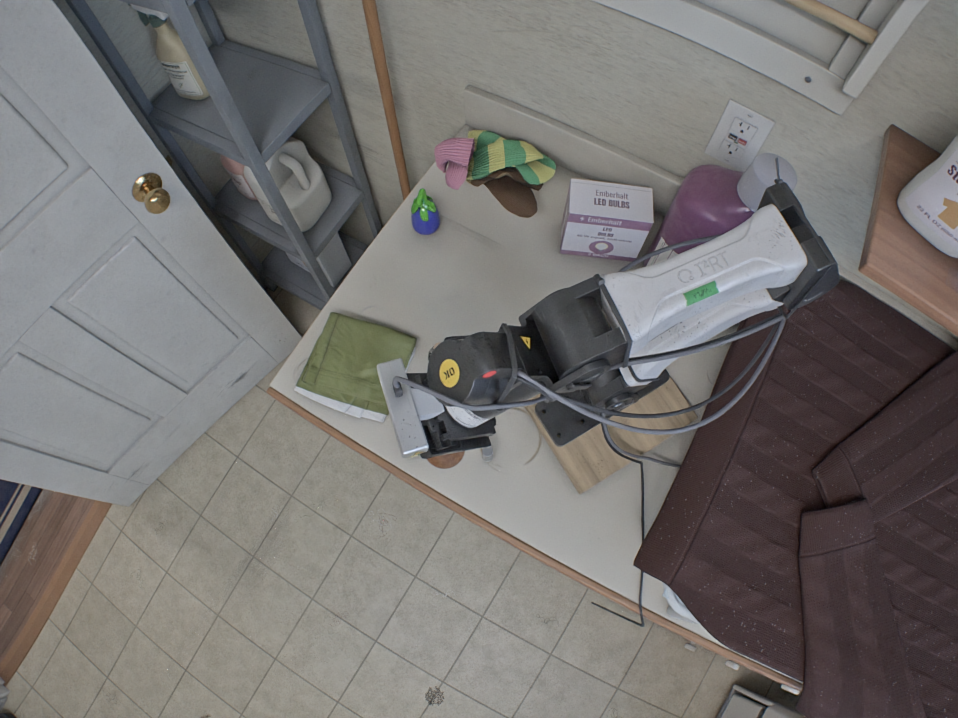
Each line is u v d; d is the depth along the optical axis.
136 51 0.951
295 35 1.016
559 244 0.901
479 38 0.807
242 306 1.420
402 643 1.496
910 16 0.399
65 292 0.930
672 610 0.683
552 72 0.797
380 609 1.530
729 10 0.547
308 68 1.056
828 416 0.673
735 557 0.616
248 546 1.588
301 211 1.280
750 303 0.530
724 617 0.592
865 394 0.683
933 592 0.585
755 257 0.444
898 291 0.474
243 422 1.722
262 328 1.564
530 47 0.773
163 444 1.551
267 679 1.449
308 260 1.328
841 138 0.609
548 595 1.542
